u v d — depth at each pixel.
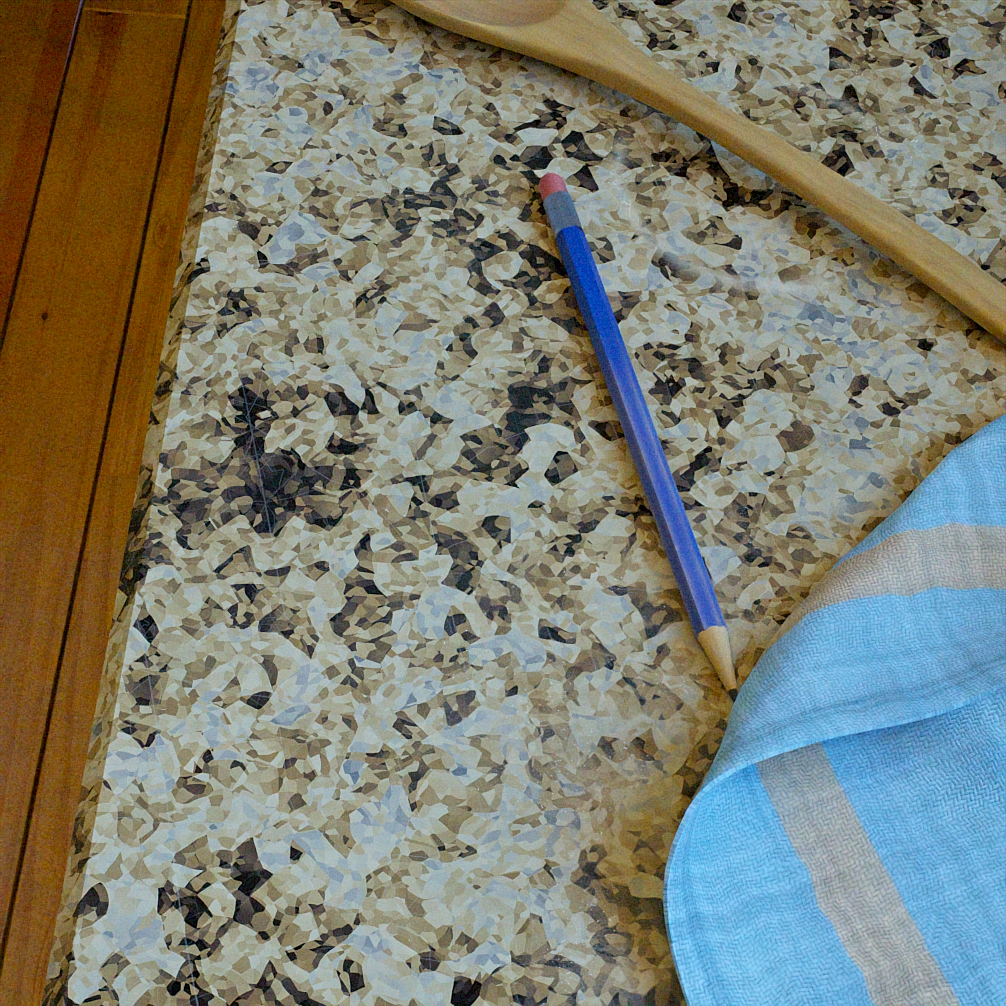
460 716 0.501
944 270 0.571
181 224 1.814
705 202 0.596
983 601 0.514
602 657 0.512
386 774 0.491
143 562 0.519
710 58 0.627
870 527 0.538
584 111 0.612
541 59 0.611
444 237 0.583
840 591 0.508
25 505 1.646
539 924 0.473
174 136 1.869
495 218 0.588
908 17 0.642
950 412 0.560
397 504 0.533
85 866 0.474
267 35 0.621
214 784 0.487
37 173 1.835
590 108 0.613
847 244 0.590
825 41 0.634
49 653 1.575
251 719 0.497
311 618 0.513
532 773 0.494
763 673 0.495
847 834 0.488
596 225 0.588
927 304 0.580
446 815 0.486
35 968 1.441
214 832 0.481
